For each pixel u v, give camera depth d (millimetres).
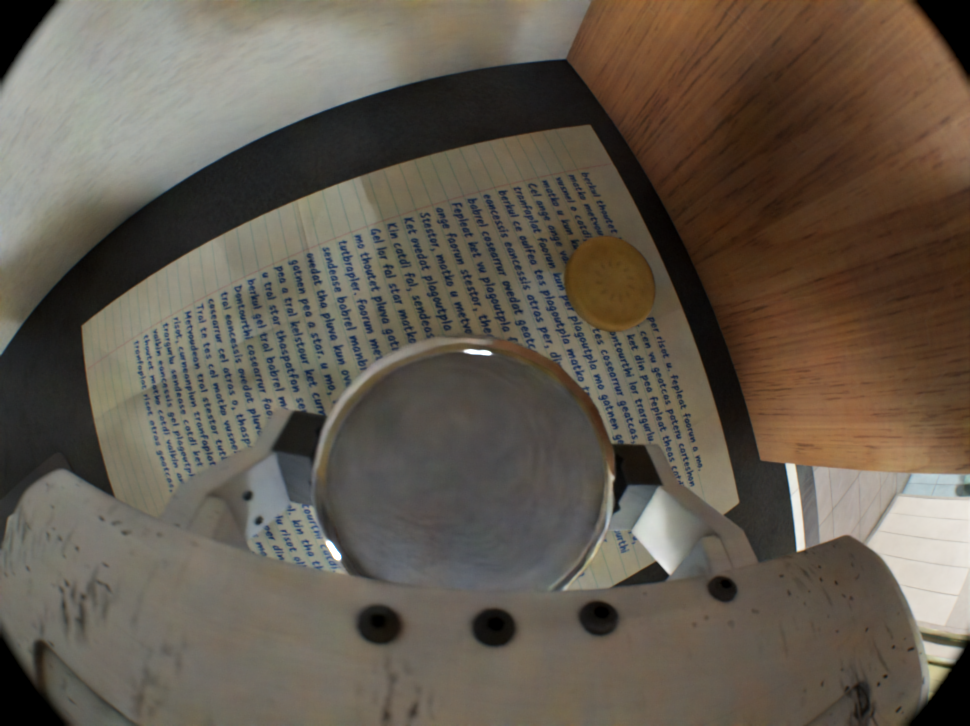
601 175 194
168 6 57
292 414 87
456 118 187
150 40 66
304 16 107
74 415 135
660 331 188
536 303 180
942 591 401
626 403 181
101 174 109
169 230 158
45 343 133
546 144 192
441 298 174
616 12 142
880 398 99
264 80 133
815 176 99
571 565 82
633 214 194
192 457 149
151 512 140
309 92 158
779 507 190
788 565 52
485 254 180
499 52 183
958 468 52
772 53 84
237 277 162
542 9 153
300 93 155
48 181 77
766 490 190
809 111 85
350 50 142
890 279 82
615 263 179
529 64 200
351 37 134
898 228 70
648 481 84
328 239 170
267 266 165
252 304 162
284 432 81
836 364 121
